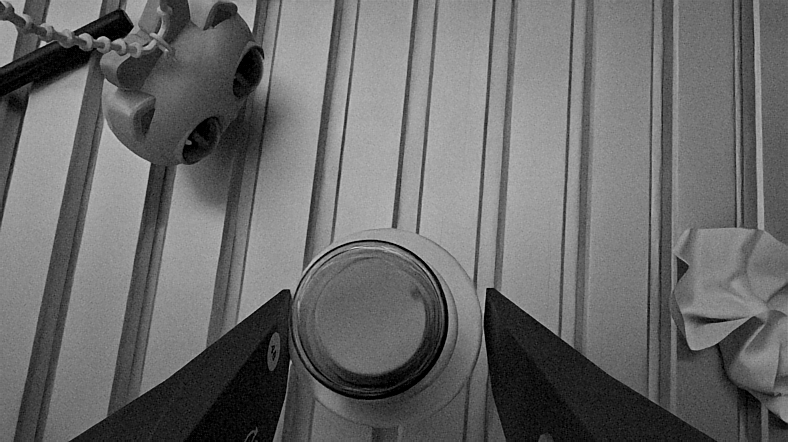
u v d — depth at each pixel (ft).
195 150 0.666
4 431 0.730
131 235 0.773
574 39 0.854
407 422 0.385
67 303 0.797
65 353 0.746
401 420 0.385
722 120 0.786
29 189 0.787
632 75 0.800
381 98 0.801
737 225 0.799
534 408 0.312
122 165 0.791
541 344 0.326
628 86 0.797
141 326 0.790
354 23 0.865
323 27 0.822
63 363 0.744
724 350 0.723
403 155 0.821
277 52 0.816
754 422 0.734
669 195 0.781
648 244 0.757
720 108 0.789
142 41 0.578
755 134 0.787
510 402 0.351
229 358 0.312
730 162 0.775
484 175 0.819
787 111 0.786
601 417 0.260
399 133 0.791
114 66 0.561
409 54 0.813
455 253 0.760
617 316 0.741
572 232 0.802
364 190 0.778
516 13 0.822
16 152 0.801
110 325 0.752
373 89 0.804
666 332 0.754
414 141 0.830
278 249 0.765
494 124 0.832
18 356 0.747
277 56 0.815
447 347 0.335
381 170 0.782
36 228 0.777
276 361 0.358
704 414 0.718
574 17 0.860
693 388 0.724
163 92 0.611
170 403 0.272
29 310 0.757
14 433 0.729
